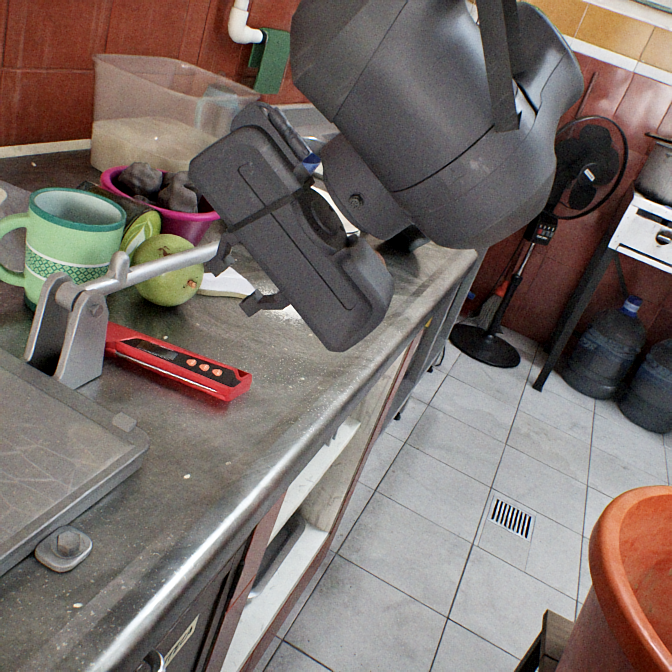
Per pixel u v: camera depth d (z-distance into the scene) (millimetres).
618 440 2914
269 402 670
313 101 385
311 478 1281
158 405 609
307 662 1486
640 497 1043
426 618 1705
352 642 1570
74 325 551
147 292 734
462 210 386
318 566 1705
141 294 748
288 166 523
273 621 1370
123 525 478
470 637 1697
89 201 696
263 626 1349
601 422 3015
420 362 2367
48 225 622
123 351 646
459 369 3021
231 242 567
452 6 345
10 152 1014
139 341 658
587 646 926
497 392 2943
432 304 1050
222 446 588
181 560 465
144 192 881
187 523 497
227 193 540
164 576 449
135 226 772
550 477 2477
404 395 2301
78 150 1135
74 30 1034
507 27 397
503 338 3510
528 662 1270
